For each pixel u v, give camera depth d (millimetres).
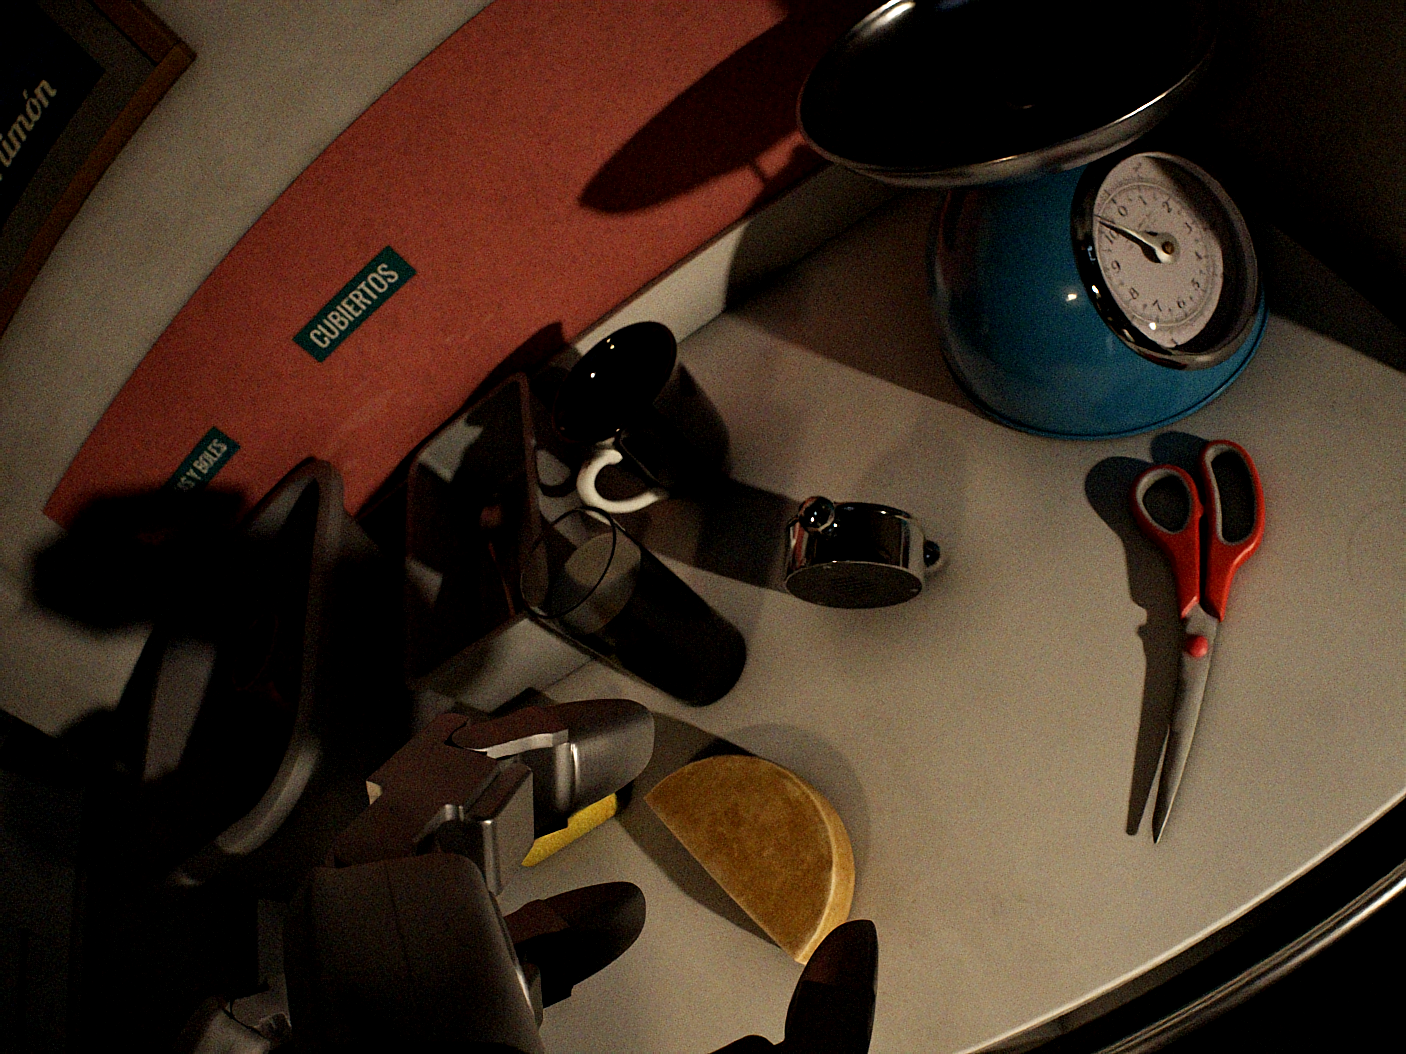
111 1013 2411
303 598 763
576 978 199
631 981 435
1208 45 275
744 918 423
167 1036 2113
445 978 101
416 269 622
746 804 427
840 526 426
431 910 113
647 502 560
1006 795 383
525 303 672
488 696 581
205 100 471
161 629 811
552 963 197
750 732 485
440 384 703
